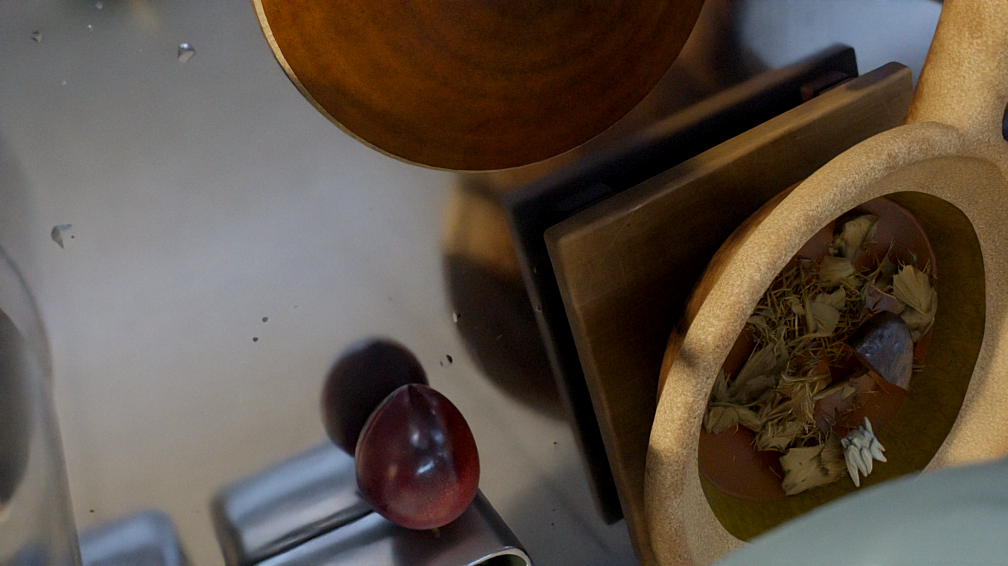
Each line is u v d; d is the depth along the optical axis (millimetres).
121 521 378
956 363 445
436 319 400
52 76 304
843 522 55
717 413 402
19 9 290
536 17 338
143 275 344
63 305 336
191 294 354
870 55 438
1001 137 351
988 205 387
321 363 387
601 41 356
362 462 380
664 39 375
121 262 339
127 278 342
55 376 344
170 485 381
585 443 458
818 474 435
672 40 379
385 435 374
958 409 445
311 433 398
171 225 341
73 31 301
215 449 383
